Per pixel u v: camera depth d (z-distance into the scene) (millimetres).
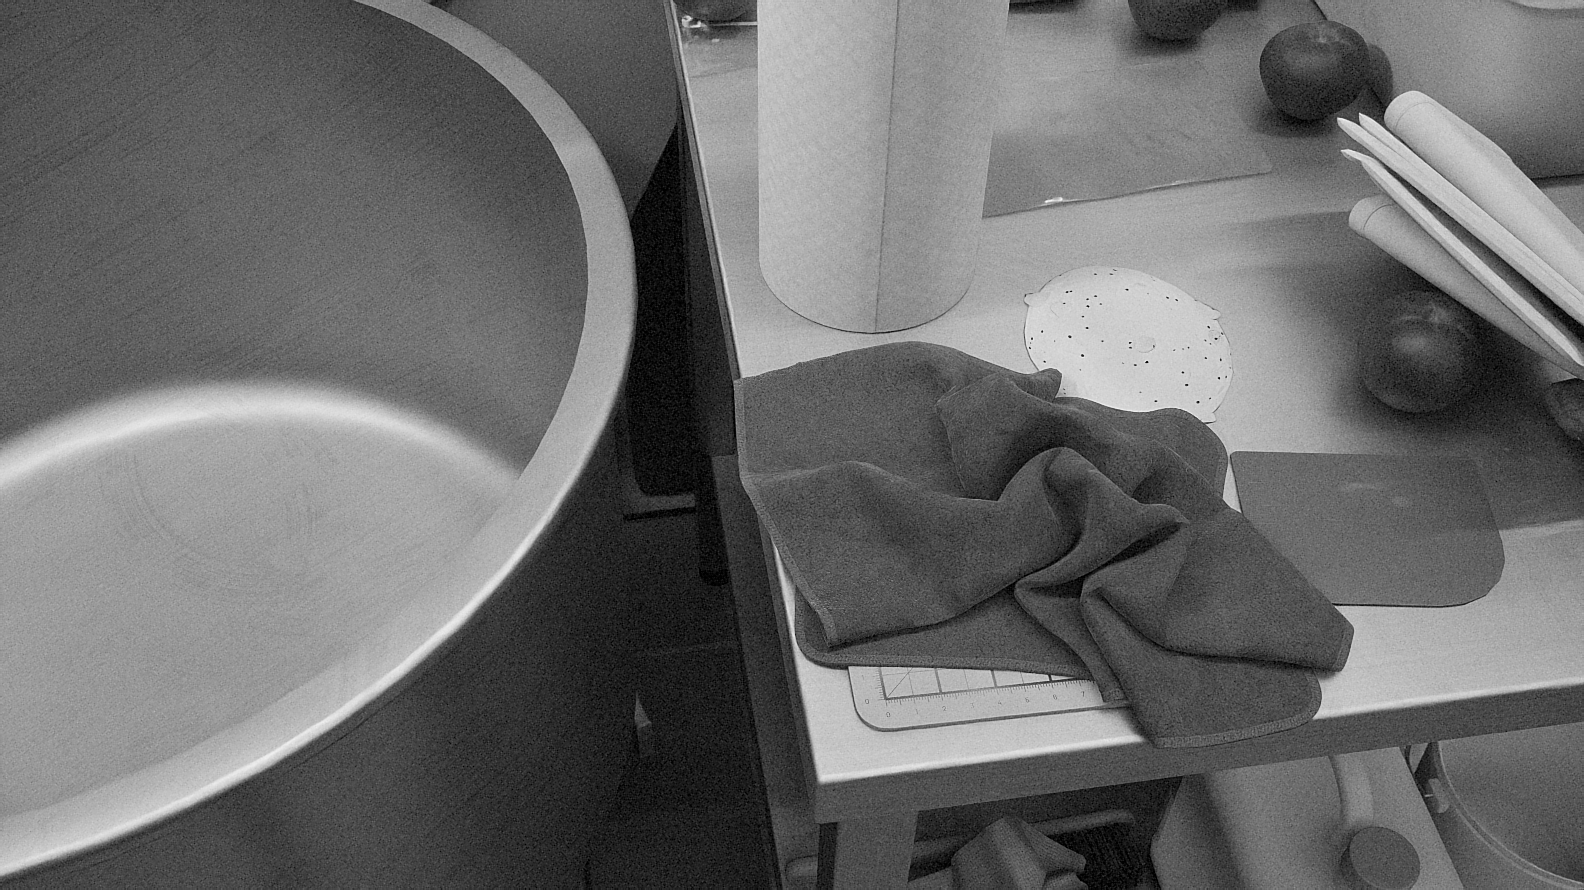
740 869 1582
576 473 794
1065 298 890
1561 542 783
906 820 762
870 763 698
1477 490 802
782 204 837
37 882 658
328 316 1325
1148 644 722
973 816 1373
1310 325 882
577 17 1303
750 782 1646
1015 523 728
